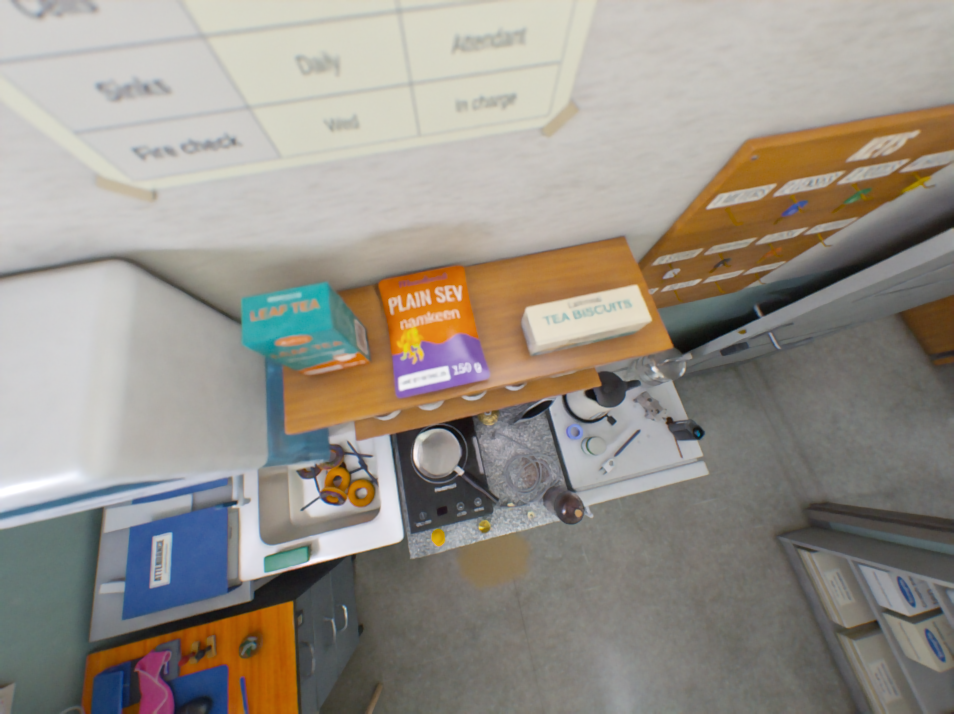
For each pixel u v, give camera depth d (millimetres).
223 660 1062
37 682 951
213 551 1091
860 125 403
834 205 573
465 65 251
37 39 189
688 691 1648
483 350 476
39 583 999
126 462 299
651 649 1700
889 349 2227
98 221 306
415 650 1688
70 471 274
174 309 388
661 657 1690
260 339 330
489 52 247
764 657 1694
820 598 1696
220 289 439
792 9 268
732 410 2088
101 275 329
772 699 1642
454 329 444
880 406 2106
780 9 265
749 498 1928
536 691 1642
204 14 195
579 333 430
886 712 1501
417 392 434
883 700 1504
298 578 1476
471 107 283
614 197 443
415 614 1735
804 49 303
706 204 479
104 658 1060
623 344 481
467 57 246
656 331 488
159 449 332
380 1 207
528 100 288
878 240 851
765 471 1976
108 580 1126
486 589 1774
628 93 305
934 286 921
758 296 1115
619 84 295
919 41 322
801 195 516
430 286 469
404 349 438
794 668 1681
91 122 232
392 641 1698
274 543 1108
